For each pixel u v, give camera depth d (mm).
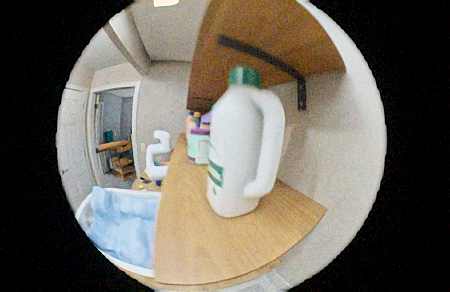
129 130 3037
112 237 135
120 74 900
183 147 658
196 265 68
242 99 141
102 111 1723
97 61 471
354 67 61
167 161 1376
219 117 155
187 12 376
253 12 69
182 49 914
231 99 147
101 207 179
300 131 257
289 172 287
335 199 130
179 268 57
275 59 177
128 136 3054
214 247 102
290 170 284
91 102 762
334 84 138
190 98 707
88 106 744
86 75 460
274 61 186
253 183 139
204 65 255
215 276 53
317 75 178
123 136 2976
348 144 122
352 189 92
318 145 202
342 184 123
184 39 736
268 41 129
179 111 1320
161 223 128
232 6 63
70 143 396
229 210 158
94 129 943
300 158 254
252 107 138
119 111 2691
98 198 187
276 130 112
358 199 65
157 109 1218
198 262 73
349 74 86
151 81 1111
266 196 232
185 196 216
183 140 895
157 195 367
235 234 128
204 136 395
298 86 242
